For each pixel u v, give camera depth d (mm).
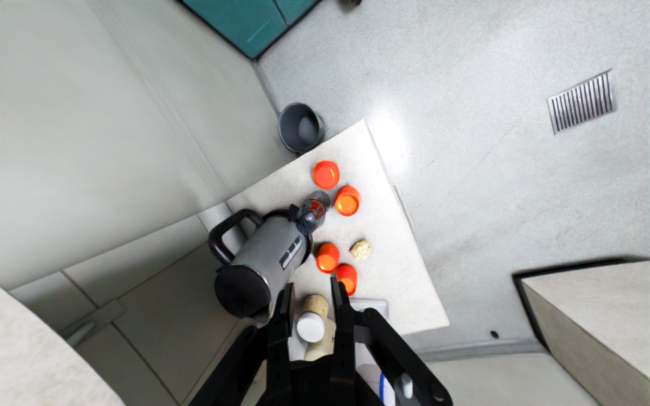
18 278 261
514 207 1235
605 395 1096
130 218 363
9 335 130
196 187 506
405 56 1110
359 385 95
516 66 1046
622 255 1220
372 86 1181
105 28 477
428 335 1635
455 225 1331
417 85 1138
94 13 472
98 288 296
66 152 333
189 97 613
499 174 1196
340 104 1243
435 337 1627
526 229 1260
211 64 801
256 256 363
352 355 103
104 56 446
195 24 815
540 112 1083
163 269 367
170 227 404
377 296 556
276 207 533
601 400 1149
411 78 1134
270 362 103
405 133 1222
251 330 127
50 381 134
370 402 89
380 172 453
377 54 1131
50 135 328
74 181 326
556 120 1082
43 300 261
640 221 1161
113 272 313
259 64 1266
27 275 266
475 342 1567
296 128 1301
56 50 384
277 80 1273
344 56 1163
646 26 965
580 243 1235
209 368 378
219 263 471
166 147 477
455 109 1139
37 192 295
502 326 1484
